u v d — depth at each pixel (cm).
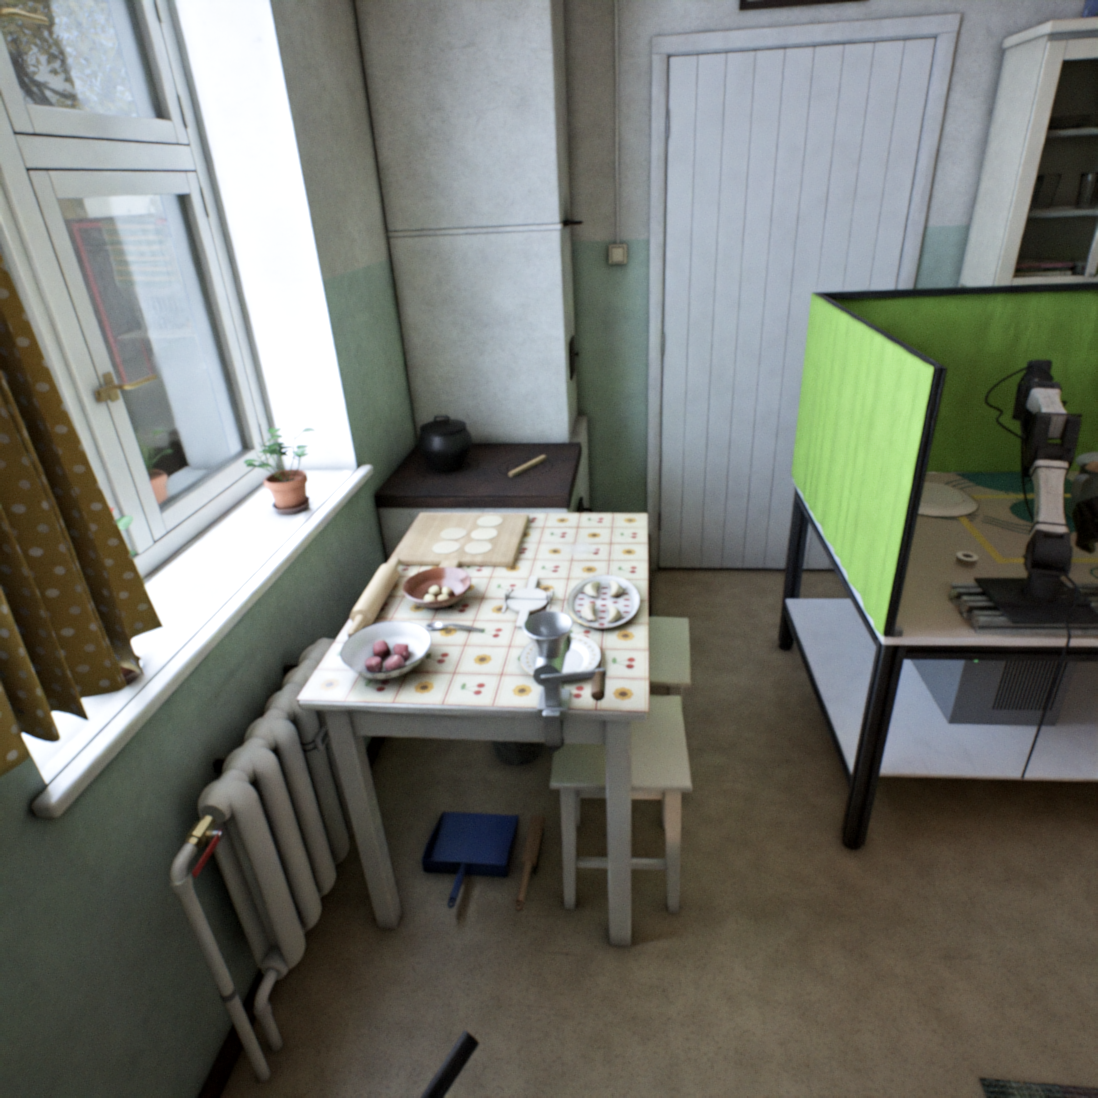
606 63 249.4
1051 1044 150.1
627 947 173.4
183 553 174.0
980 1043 150.9
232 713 154.8
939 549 197.4
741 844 198.4
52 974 107.8
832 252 269.2
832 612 256.7
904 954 168.7
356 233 219.7
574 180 267.2
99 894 117.0
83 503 103.2
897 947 170.2
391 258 248.8
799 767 222.8
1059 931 171.9
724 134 255.5
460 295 251.9
